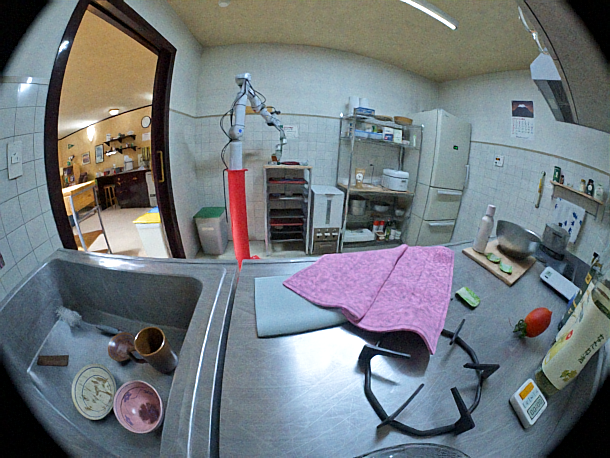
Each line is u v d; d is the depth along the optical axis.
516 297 0.260
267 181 1.884
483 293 0.304
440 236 2.046
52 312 0.174
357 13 0.939
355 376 0.187
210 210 1.927
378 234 2.200
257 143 1.945
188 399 0.126
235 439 0.097
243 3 0.799
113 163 3.152
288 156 2.056
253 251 2.076
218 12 0.849
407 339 0.236
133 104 2.549
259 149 1.972
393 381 0.172
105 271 0.308
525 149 0.973
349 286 0.361
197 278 0.353
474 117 1.540
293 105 1.858
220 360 0.205
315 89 1.825
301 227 2.125
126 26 0.367
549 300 0.199
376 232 2.252
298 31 1.307
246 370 0.188
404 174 1.942
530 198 0.997
